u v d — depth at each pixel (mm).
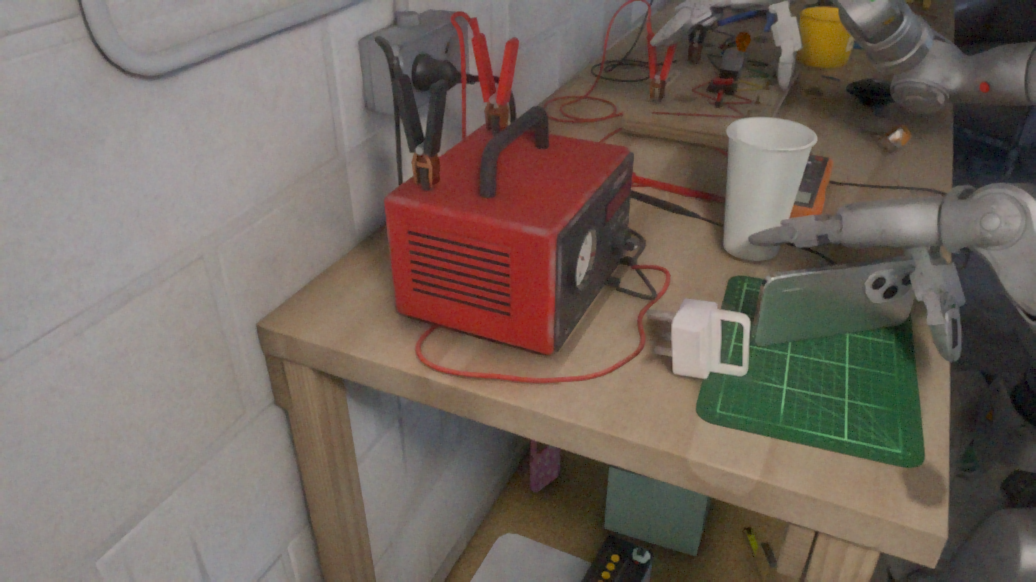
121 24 563
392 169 933
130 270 618
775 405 655
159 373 672
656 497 1385
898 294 722
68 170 550
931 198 634
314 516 906
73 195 558
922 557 562
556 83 1346
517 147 780
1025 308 578
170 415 695
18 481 571
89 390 610
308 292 808
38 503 591
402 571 1228
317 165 802
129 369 641
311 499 890
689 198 986
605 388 679
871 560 590
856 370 694
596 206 703
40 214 539
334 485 858
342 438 851
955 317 641
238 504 811
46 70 519
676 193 991
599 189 708
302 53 742
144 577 710
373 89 830
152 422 677
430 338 740
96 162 569
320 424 808
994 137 2708
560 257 647
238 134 691
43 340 564
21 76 505
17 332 543
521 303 683
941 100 903
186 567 759
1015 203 576
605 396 670
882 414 646
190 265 676
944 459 606
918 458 604
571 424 646
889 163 1074
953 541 1649
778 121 840
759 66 1339
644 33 1629
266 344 770
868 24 833
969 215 595
